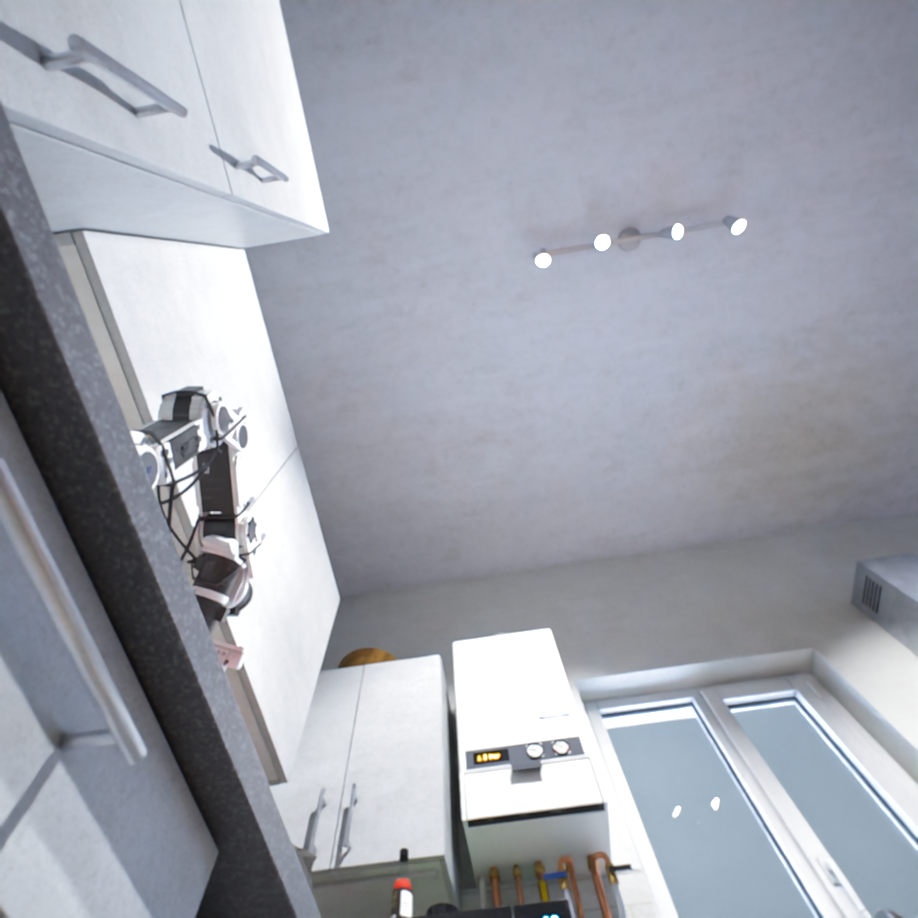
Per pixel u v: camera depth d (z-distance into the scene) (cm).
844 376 260.2
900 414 267.7
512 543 291.3
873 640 210.1
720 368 257.9
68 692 32.0
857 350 255.7
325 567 174.9
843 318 250.1
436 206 230.3
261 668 114.6
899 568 214.0
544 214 232.0
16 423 31.3
